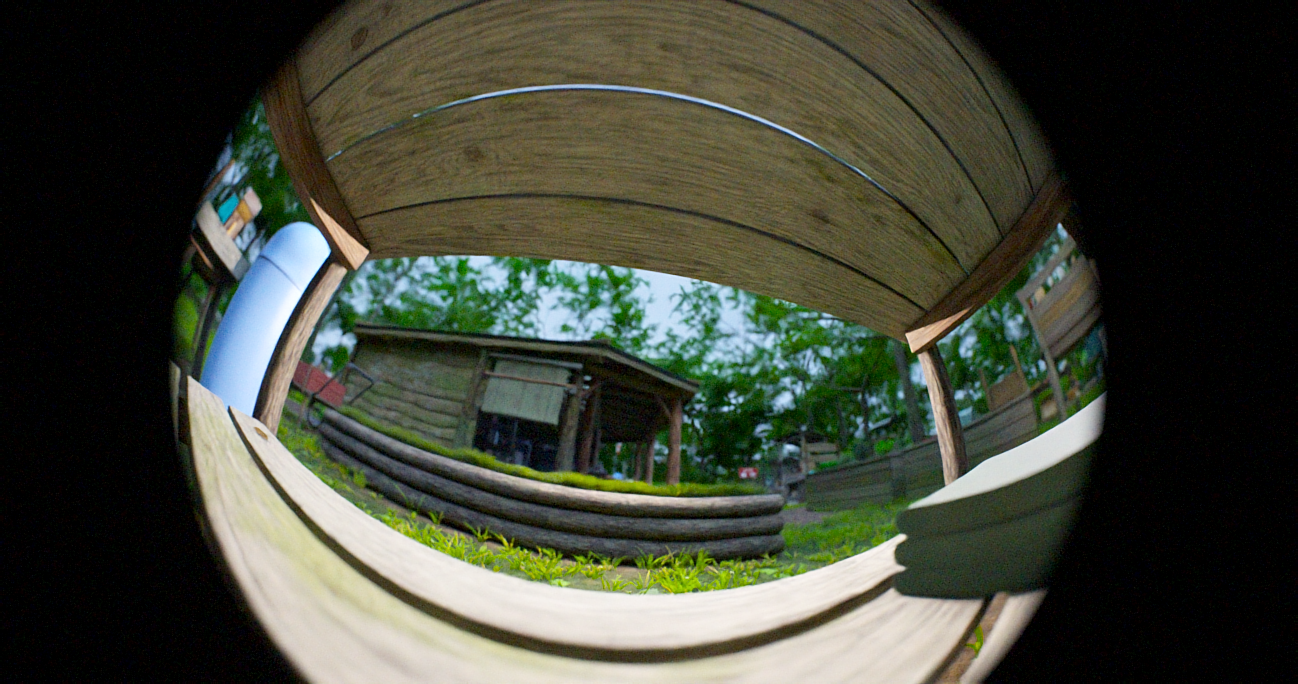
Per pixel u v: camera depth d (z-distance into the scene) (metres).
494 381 3.362
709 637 0.101
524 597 0.134
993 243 0.147
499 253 0.407
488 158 0.248
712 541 1.052
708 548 1.017
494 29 0.092
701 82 0.167
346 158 0.161
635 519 1.075
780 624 0.101
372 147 0.170
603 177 0.287
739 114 0.201
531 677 0.052
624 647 0.092
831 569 0.178
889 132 0.137
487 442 4.438
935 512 0.080
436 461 1.022
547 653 0.083
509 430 4.685
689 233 0.357
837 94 0.130
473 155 0.239
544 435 10.013
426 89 0.132
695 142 0.234
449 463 1.037
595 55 0.144
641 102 0.195
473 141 0.221
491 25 0.086
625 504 1.082
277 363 0.168
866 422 10.831
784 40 0.097
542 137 0.232
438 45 0.084
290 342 0.199
